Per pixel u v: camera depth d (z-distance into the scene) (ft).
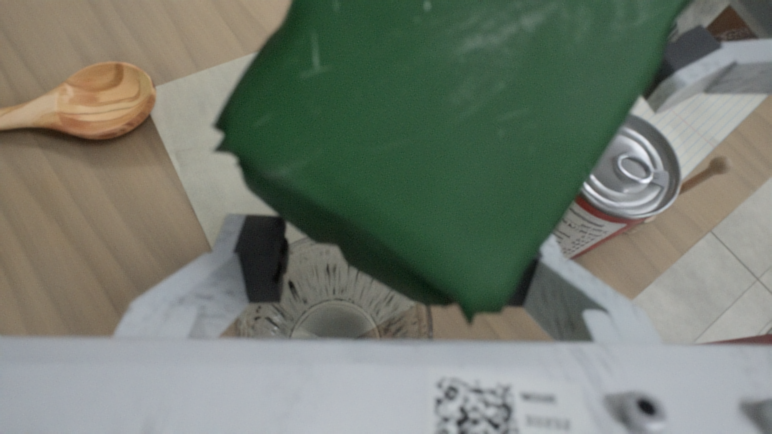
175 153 1.232
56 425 0.217
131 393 0.231
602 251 1.267
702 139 1.438
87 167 1.196
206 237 1.160
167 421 0.221
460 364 0.251
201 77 1.325
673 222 1.323
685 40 0.439
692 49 0.436
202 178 1.216
